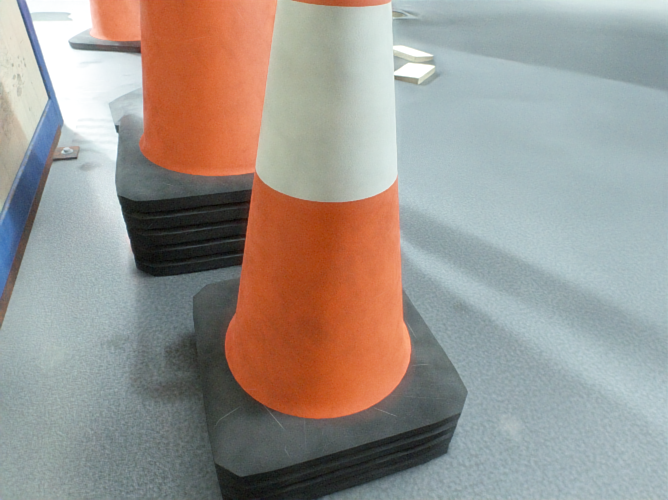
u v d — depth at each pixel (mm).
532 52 2038
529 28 2458
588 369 627
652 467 520
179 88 649
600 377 618
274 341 424
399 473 499
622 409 579
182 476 484
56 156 1024
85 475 480
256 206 387
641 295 757
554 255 833
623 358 646
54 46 1725
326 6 288
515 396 586
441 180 1039
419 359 510
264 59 664
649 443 543
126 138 784
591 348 658
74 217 849
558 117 1402
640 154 1212
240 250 754
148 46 649
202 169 698
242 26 624
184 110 662
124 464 491
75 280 715
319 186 343
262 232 387
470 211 939
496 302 725
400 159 1114
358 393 454
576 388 601
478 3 3024
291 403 448
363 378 447
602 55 2062
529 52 2035
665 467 521
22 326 636
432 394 474
